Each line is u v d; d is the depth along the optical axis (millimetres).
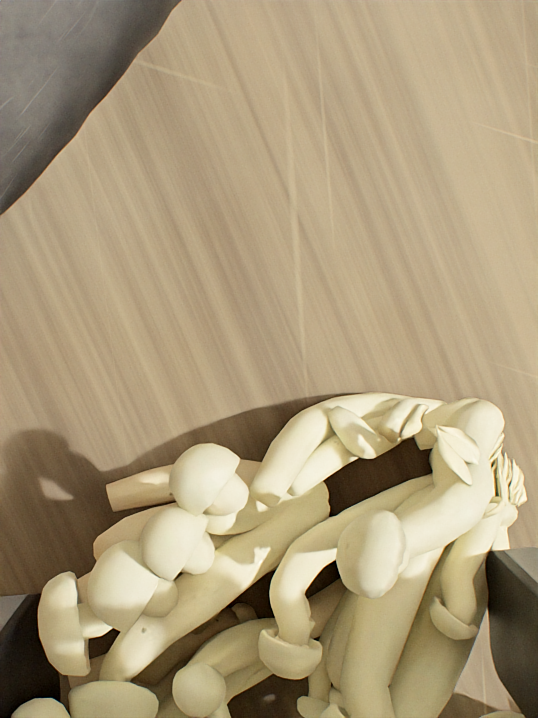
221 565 115
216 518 110
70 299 140
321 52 131
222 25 132
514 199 133
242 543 117
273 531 119
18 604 124
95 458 144
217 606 113
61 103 113
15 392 143
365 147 133
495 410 125
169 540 99
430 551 115
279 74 132
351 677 109
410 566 113
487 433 122
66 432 144
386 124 132
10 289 140
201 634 134
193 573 103
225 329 139
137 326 140
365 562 93
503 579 116
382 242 135
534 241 134
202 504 99
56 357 142
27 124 113
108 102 134
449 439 113
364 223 135
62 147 126
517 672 115
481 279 135
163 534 99
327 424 128
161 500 135
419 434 130
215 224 137
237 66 132
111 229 138
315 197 135
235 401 141
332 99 132
